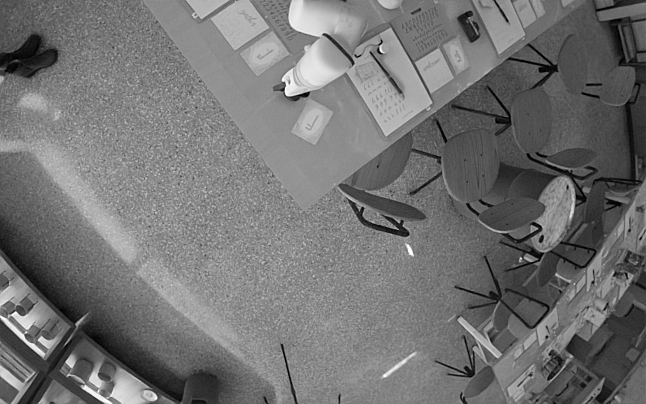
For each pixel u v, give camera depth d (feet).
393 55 2.800
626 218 5.461
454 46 2.949
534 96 4.477
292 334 6.503
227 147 4.977
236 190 5.242
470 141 4.370
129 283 5.150
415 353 7.895
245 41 2.418
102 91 4.054
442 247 6.917
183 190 4.975
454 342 8.285
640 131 7.754
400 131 3.091
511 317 5.624
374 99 2.893
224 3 2.245
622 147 8.530
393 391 8.243
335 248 6.121
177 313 5.611
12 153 3.752
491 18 2.939
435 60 2.942
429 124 5.866
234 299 5.861
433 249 6.853
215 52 2.384
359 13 1.373
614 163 8.569
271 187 5.400
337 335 6.858
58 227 4.427
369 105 2.899
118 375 5.165
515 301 6.341
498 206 4.264
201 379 6.009
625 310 7.386
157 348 5.718
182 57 4.301
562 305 5.412
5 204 3.929
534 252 7.025
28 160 3.908
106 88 4.062
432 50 2.905
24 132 3.744
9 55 2.951
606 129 7.849
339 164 3.022
